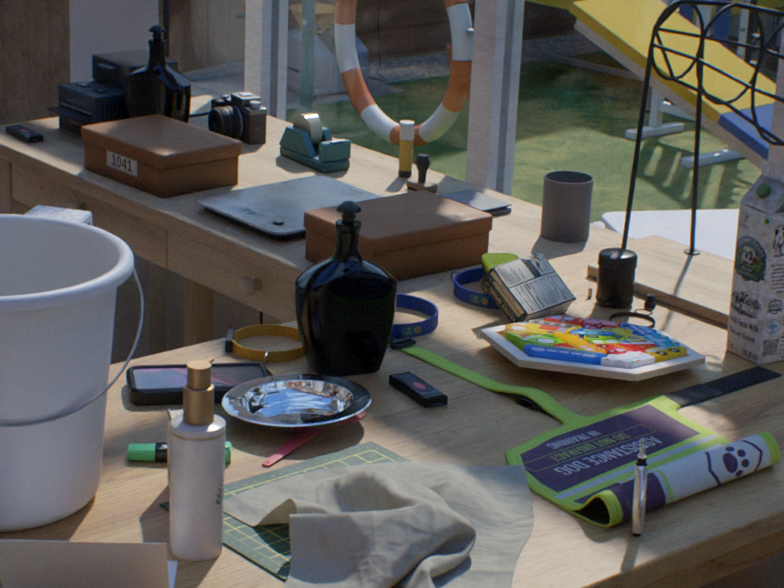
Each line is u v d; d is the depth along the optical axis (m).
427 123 5.893
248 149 3.642
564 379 2.525
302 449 2.278
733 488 2.220
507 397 2.458
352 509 2.099
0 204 3.740
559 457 2.277
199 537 1.987
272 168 3.522
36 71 4.003
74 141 3.649
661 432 2.361
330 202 3.250
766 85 4.999
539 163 7.041
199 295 4.076
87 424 2.048
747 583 3.215
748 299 2.588
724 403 2.467
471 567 2.005
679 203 6.612
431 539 1.980
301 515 1.997
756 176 6.985
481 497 2.134
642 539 2.086
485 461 2.266
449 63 7.975
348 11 6.152
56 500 2.045
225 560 2.001
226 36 8.331
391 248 2.904
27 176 3.648
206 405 1.954
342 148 3.506
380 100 7.882
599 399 2.463
